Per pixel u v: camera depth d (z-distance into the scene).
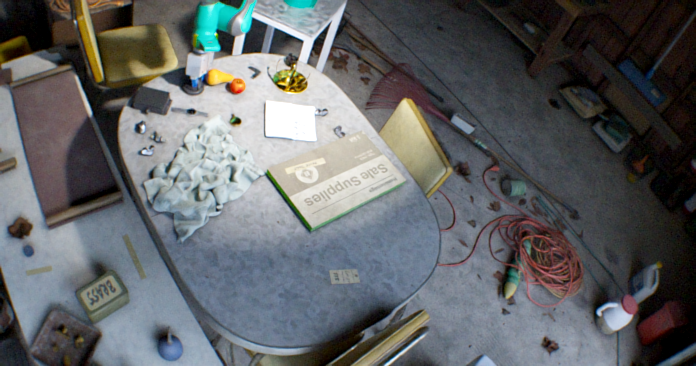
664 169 4.028
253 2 1.847
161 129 1.806
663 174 4.000
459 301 2.667
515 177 3.367
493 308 2.701
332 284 1.647
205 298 1.492
